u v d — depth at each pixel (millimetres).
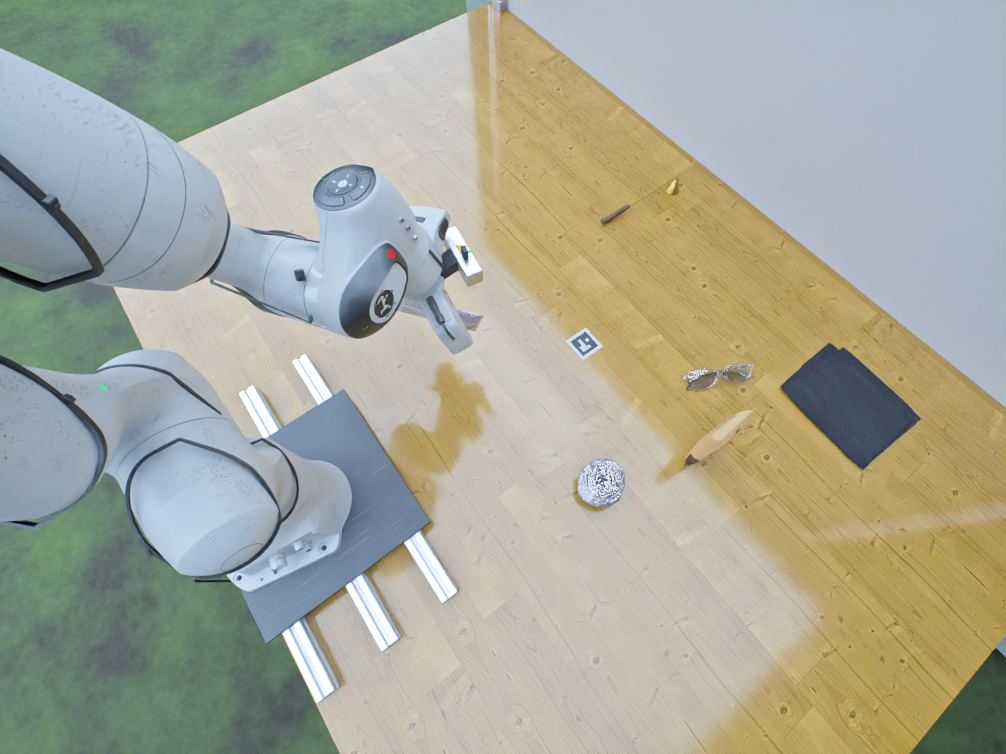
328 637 735
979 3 625
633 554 781
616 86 1211
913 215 826
